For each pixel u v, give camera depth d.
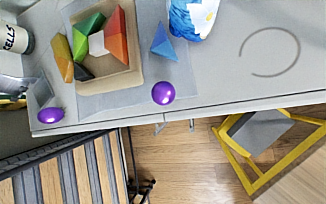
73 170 0.453
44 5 0.275
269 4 0.147
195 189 0.960
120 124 0.219
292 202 0.254
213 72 0.168
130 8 0.194
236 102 0.163
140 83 0.189
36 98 0.282
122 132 1.162
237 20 0.158
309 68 0.137
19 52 0.276
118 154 0.687
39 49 0.283
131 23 0.191
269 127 0.598
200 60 0.173
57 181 0.387
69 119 0.257
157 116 0.197
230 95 0.162
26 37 0.270
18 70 0.373
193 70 0.176
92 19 0.198
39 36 0.283
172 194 1.019
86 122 0.242
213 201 0.920
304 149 0.261
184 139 0.979
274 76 0.147
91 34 0.205
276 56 0.146
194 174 0.960
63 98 0.262
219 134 0.761
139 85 0.203
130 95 0.209
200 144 0.941
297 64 0.140
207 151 0.926
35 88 0.283
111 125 0.226
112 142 0.658
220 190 0.903
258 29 0.151
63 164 0.424
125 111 0.214
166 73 0.188
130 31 0.190
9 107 0.428
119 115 0.218
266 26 0.149
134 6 0.193
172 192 1.019
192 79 0.176
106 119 0.227
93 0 0.230
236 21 0.158
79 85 0.217
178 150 0.996
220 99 0.166
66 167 0.432
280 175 0.264
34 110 0.294
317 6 0.134
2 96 0.330
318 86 0.135
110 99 0.222
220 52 0.165
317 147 0.242
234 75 0.160
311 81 0.137
